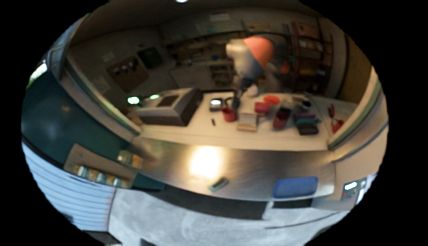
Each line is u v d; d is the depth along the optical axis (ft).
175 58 7.685
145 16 2.117
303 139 1.600
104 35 2.028
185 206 3.382
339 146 0.975
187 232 2.240
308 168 1.210
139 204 3.590
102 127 2.078
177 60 7.861
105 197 3.378
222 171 1.674
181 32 5.223
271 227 1.686
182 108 2.425
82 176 1.213
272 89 3.115
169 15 3.019
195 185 1.590
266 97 2.575
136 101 2.320
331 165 1.008
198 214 3.001
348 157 0.718
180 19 4.005
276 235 1.159
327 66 3.265
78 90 1.246
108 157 2.165
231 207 3.010
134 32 3.464
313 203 1.657
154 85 6.461
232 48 0.960
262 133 1.971
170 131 2.614
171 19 3.975
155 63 5.490
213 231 2.186
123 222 2.473
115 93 4.181
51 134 0.772
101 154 1.988
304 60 4.002
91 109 1.649
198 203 3.418
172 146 2.287
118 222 2.387
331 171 0.932
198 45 6.255
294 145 1.596
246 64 1.017
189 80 7.946
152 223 2.668
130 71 4.573
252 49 0.841
